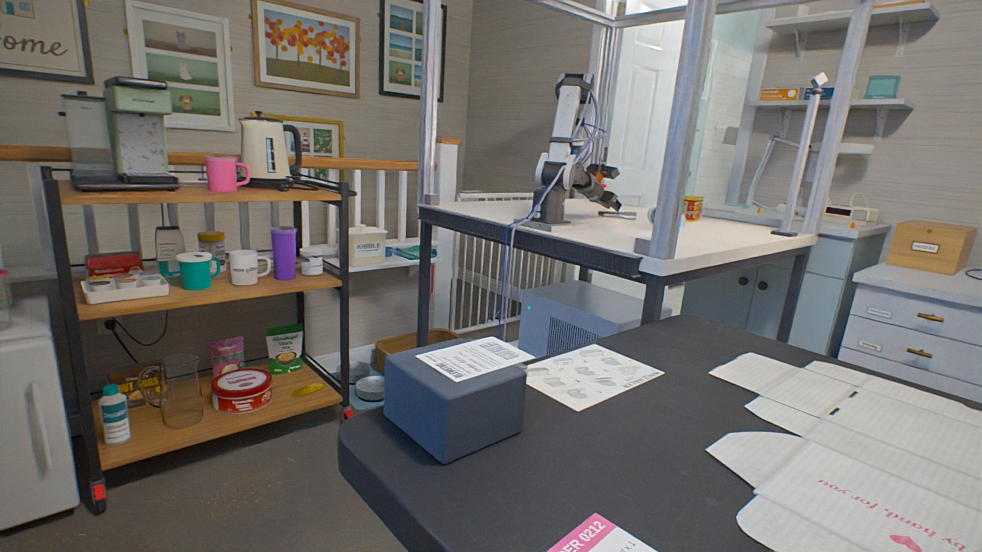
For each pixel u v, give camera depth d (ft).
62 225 3.967
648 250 3.597
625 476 1.666
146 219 8.619
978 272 5.610
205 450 5.580
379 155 11.138
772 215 6.508
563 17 9.863
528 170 11.059
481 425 1.718
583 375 2.389
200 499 4.847
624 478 1.655
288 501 4.904
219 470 5.273
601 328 5.499
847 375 2.592
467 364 1.828
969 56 5.727
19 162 7.429
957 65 5.809
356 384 6.942
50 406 4.156
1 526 4.136
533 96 10.691
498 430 1.783
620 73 9.611
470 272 12.985
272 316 6.838
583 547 1.351
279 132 5.478
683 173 3.412
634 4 9.378
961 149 5.869
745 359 2.705
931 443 1.990
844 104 5.100
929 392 2.483
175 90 8.420
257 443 5.770
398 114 11.198
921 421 2.163
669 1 9.897
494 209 5.622
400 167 7.633
